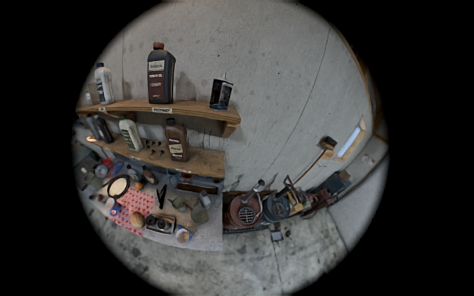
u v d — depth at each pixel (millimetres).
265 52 255
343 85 268
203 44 228
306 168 829
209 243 379
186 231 383
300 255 607
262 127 497
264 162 685
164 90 217
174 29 154
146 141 434
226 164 673
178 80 315
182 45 215
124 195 385
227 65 298
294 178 937
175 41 195
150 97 217
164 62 161
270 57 268
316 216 1240
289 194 1037
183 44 213
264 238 949
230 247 803
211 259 616
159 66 164
